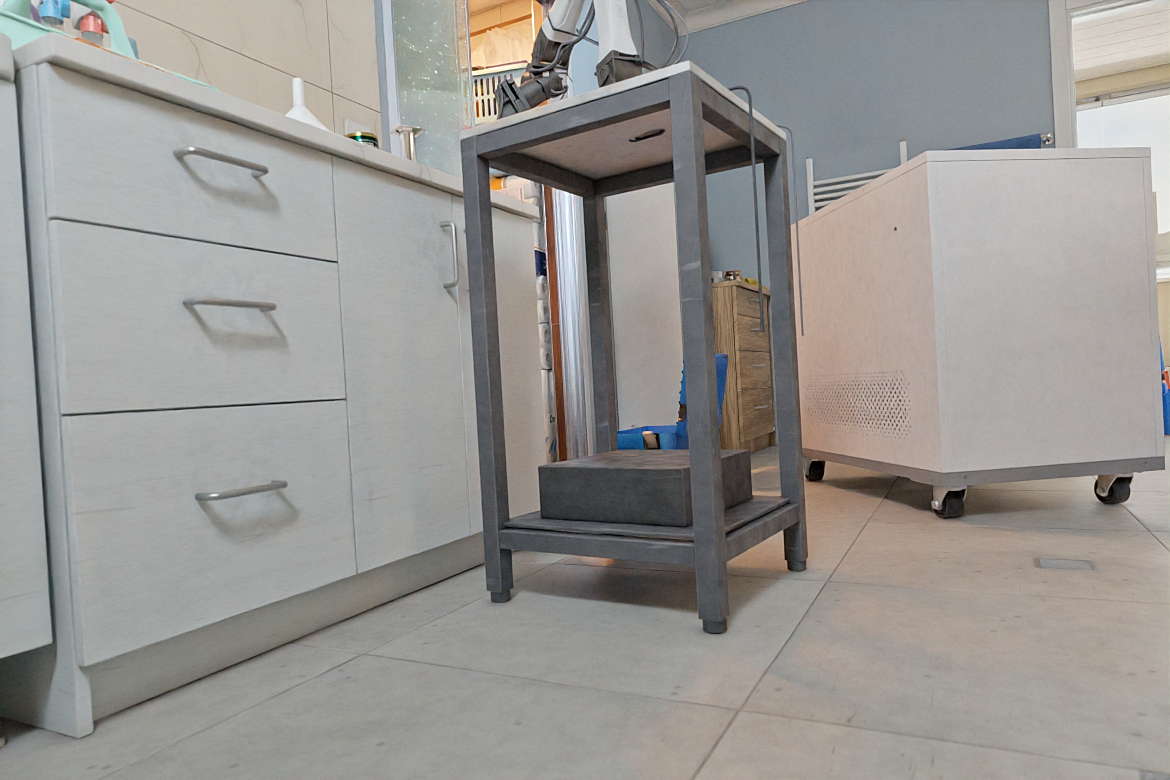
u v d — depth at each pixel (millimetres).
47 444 940
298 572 1217
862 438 2274
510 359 1799
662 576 1555
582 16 3314
